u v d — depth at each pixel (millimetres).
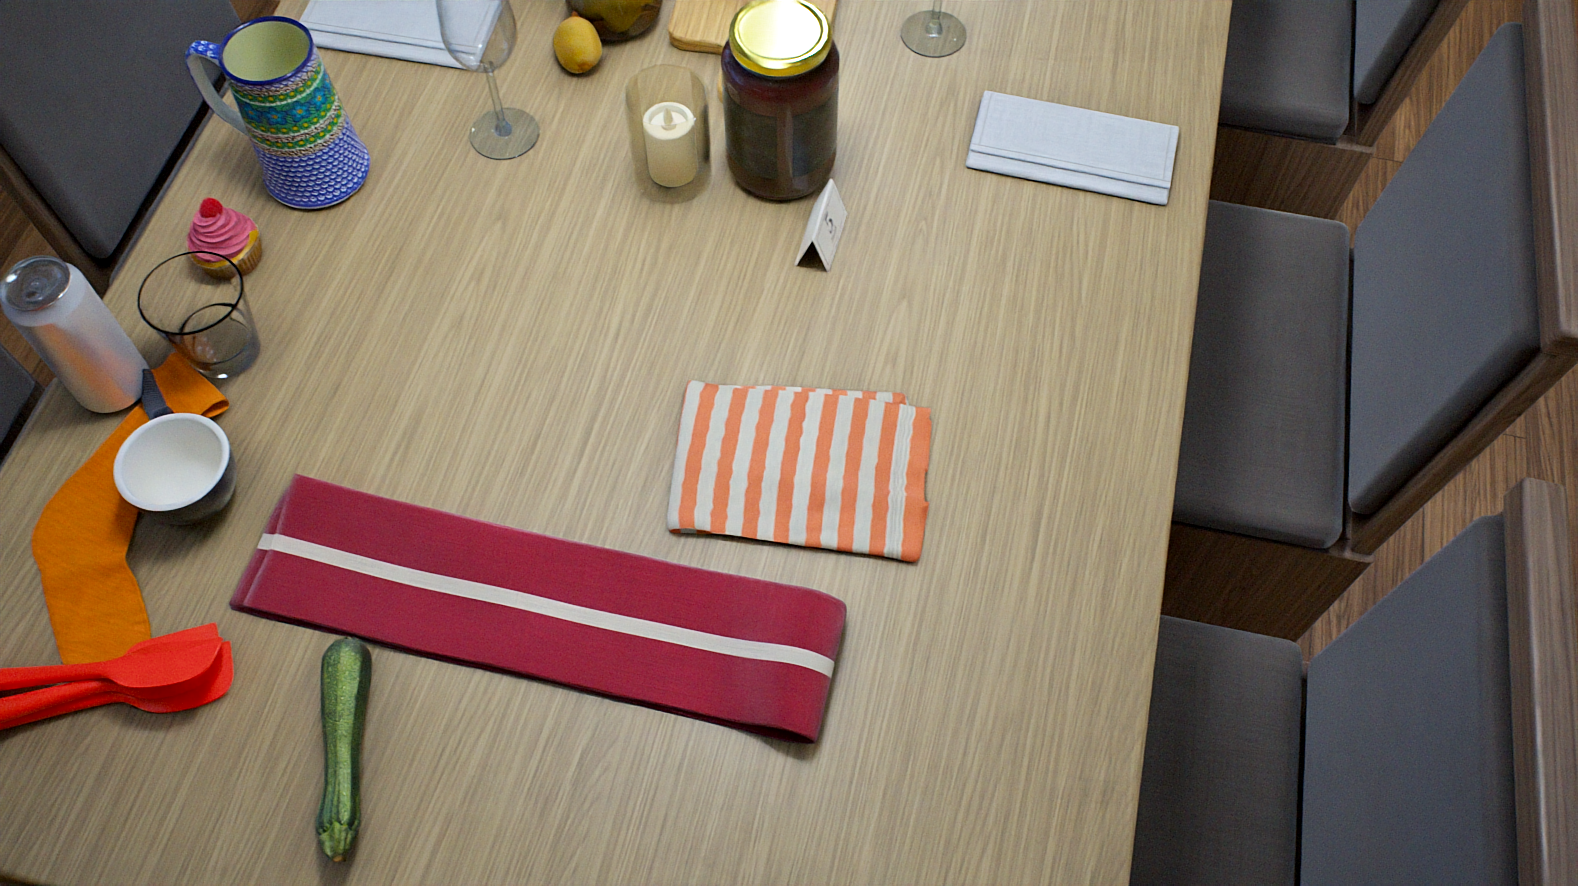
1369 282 1577
